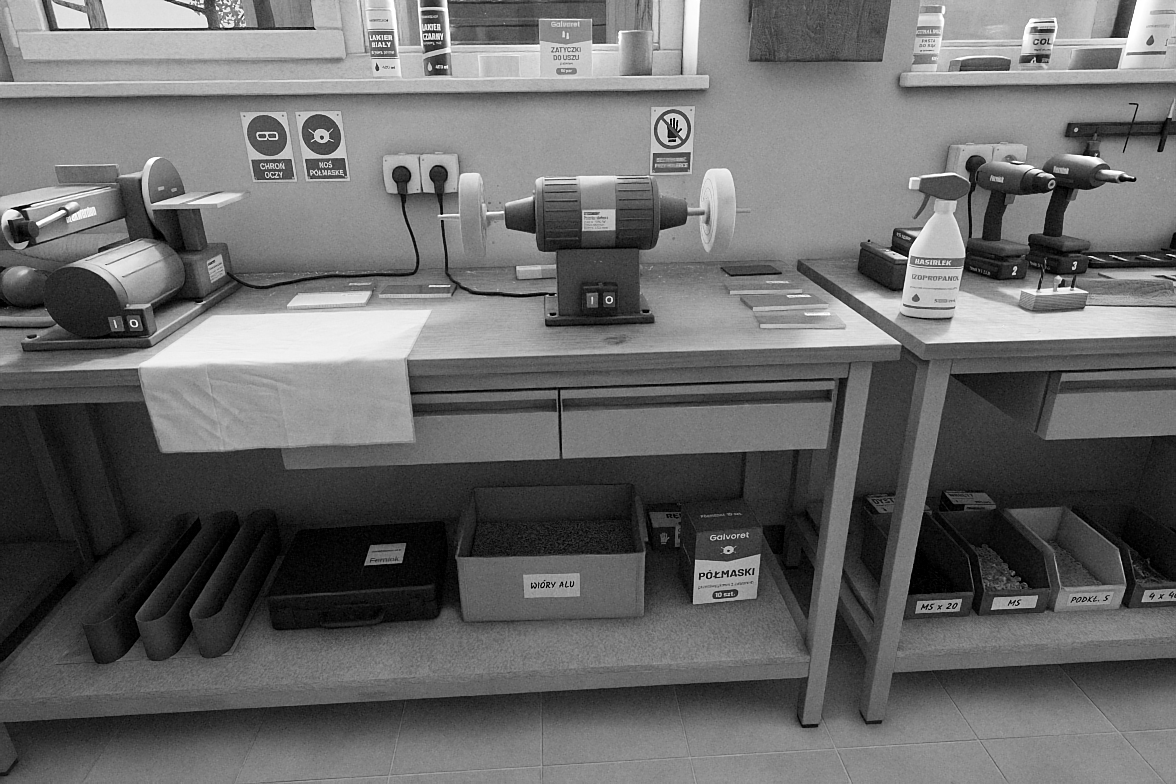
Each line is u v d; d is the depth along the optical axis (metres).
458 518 2.017
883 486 2.132
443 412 1.272
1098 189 1.835
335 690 1.476
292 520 2.057
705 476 2.083
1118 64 1.781
